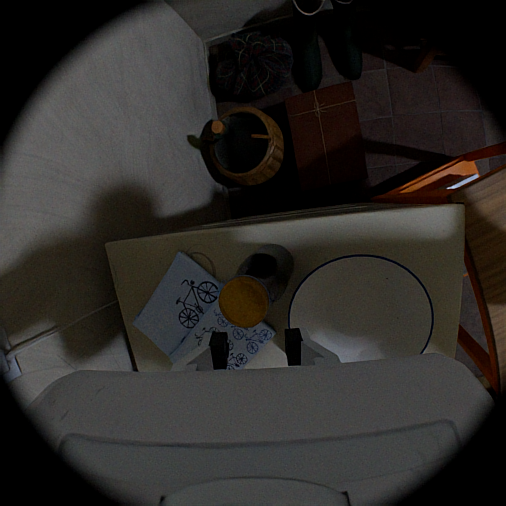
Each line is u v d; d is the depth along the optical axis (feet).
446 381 0.303
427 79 2.890
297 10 2.196
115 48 1.774
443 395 0.282
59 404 0.296
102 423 0.276
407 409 0.272
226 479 0.179
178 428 0.273
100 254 1.671
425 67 2.723
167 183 2.495
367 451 0.237
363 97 3.180
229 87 3.230
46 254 1.293
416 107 3.025
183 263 1.233
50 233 1.322
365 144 3.318
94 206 1.639
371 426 0.258
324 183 2.967
